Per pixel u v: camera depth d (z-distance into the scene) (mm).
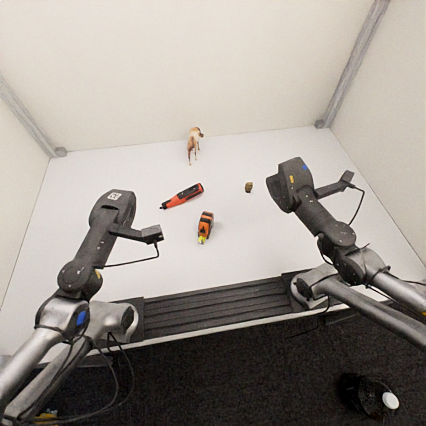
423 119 789
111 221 534
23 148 992
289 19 877
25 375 353
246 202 1019
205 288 773
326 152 1194
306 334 1533
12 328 742
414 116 819
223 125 1221
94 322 562
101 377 1406
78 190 1057
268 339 1518
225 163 1152
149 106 1070
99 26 804
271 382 1391
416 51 782
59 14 763
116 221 547
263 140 1247
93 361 1228
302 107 1208
